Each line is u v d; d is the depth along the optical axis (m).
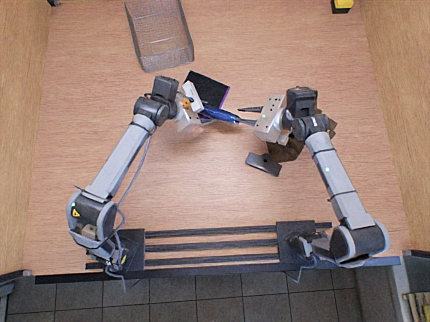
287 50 1.114
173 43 1.101
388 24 0.999
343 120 1.041
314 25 1.145
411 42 0.893
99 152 0.999
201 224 0.941
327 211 0.957
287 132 0.798
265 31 1.135
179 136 1.018
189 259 0.893
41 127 1.020
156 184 0.973
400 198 0.971
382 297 1.483
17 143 0.908
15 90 0.909
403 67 0.934
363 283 1.663
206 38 1.123
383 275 1.463
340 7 1.124
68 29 1.126
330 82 1.080
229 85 1.072
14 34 0.916
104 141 1.009
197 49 1.110
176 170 0.986
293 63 1.099
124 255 0.762
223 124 1.032
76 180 0.973
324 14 1.159
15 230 0.881
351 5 1.116
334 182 0.549
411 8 0.887
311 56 1.108
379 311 1.518
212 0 1.170
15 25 0.923
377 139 1.024
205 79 1.067
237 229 0.922
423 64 0.848
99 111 1.038
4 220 0.836
